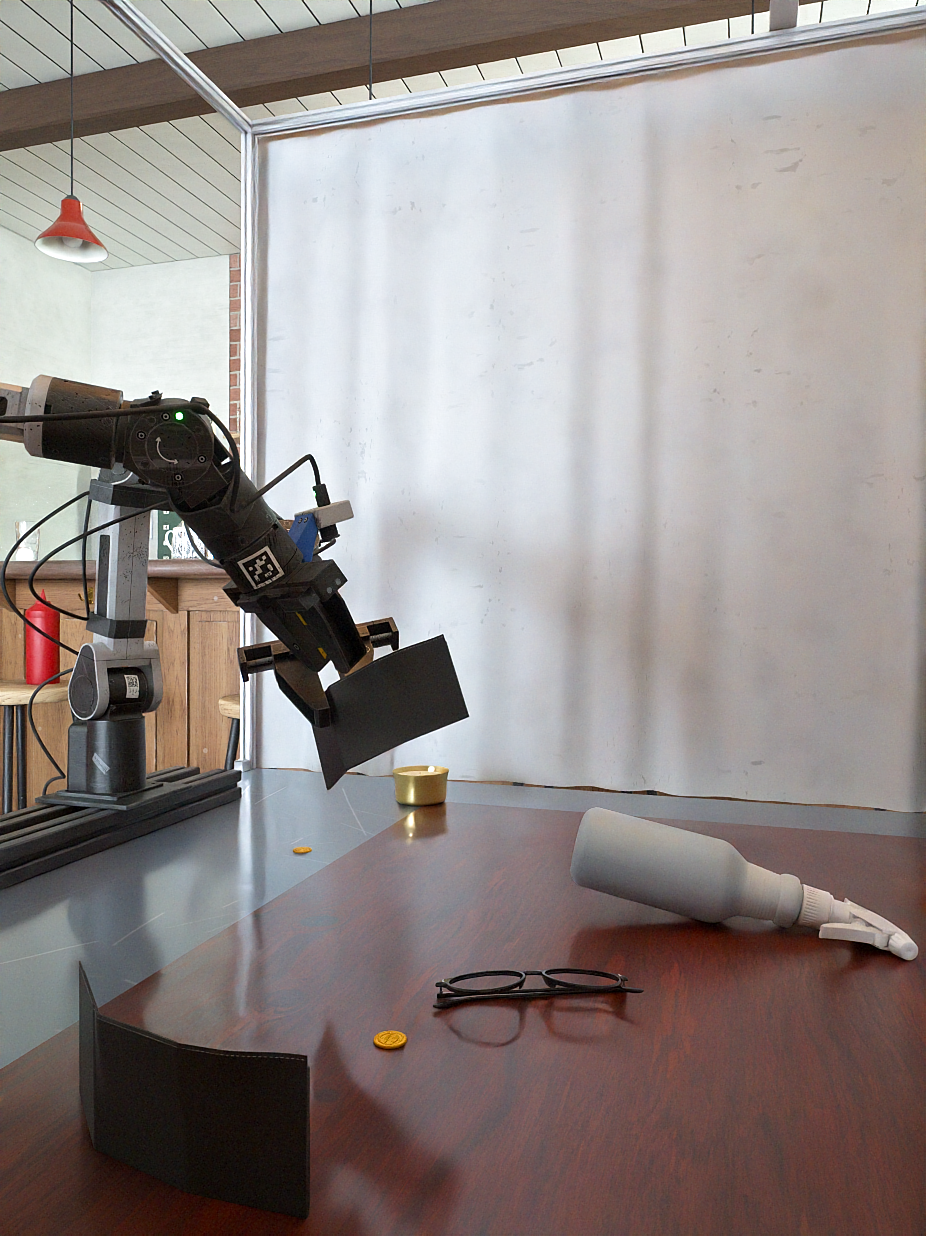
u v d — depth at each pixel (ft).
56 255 8.867
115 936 2.465
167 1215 1.344
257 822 3.749
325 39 9.720
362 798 4.221
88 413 1.840
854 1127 1.583
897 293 4.043
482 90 4.462
